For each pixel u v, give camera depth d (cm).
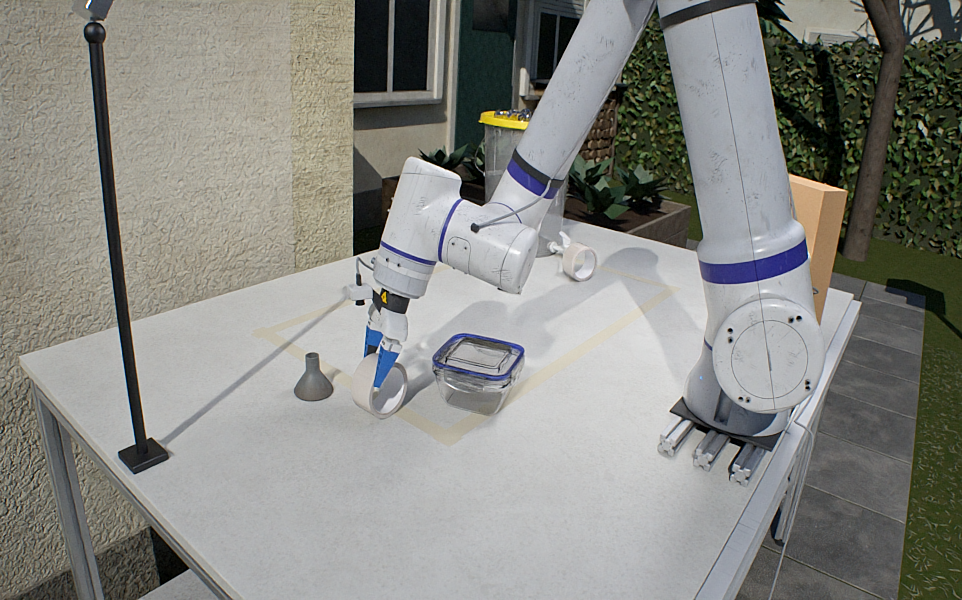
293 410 112.3
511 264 98.4
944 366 372.7
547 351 141.8
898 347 396.1
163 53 141.8
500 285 101.4
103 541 155.4
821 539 224.2
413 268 103.4
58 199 130.0
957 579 206.4
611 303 171.5
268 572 77.1
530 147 107.4
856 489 253.2
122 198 142.0
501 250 98.6
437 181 101.2
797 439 114.0
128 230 144.9
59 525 144.8
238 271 173.8
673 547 86.3
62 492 129.3
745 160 81.8
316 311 153.5
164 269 155.0
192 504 87.1
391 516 89.0
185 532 81.8
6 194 121.2
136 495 90.0
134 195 144.3
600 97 103.1
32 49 119.1
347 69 188.7
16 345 129.0
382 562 80.6
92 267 139.6
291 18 168.3
